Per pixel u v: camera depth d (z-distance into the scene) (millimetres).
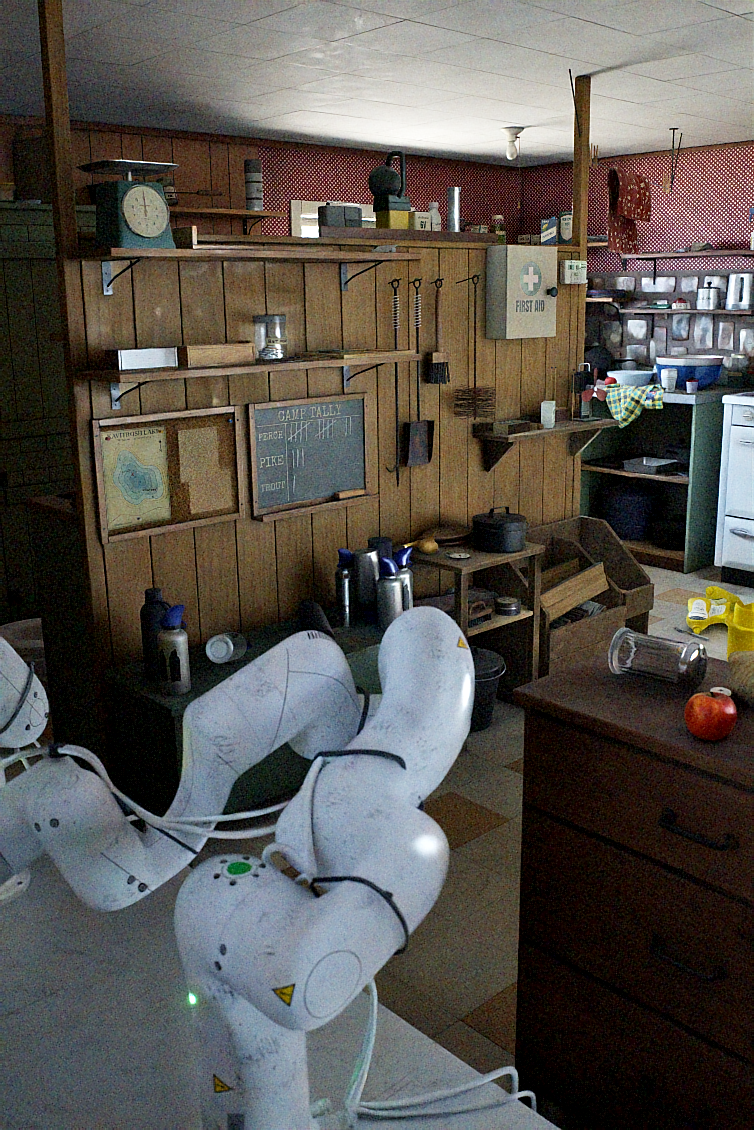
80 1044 1068
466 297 3324
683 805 1361
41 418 3943
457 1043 1929
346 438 3070
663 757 1388
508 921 2312
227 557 2865
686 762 1342
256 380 2826
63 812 876
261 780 2661
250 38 2964
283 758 2700
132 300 2530
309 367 2665
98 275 2457
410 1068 1031
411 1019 1997
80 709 2790
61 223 2371
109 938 1251
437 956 2192
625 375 5317
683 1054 1434
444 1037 1945
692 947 1390
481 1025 1976
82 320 2450
